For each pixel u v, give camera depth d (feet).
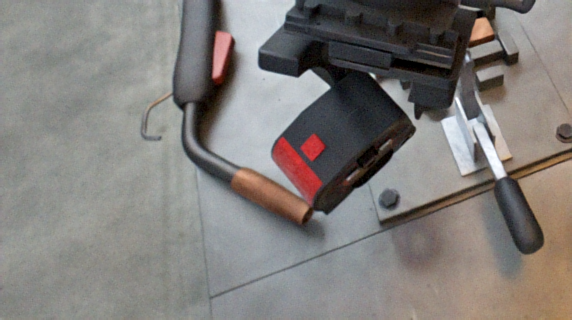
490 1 1.045
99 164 4.678
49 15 5.574
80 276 4.164
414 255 1.611
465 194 1.722
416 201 1.678
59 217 4.414
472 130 1.806
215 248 1.610
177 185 4.590
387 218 1.648
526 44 2.028
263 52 0.938
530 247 1.453
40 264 4.207
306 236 1.636
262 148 1.794
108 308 4.043
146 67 5.247
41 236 4.326
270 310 1.519
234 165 1.688
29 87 5.091
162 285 4.142
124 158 4.715
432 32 0.935
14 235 4.325
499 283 1.574
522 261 1.610
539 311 1.534
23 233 4.336
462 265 1.599
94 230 4.362
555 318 1.525
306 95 1.912
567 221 1.681
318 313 1.517
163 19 5.580
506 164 1.755
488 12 2.052
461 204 1.703
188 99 1.797
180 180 4.615
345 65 0.930
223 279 1.562
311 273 1.577
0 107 4.965
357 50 0.925
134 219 4.420
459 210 1.692
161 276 4.179
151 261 4.239
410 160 1.755
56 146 4.763
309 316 1.512
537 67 1.971
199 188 1.712
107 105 5.003
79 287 4.120
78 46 5.366
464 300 1.546
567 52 2.044
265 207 1.629
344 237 1.637
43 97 5.034
